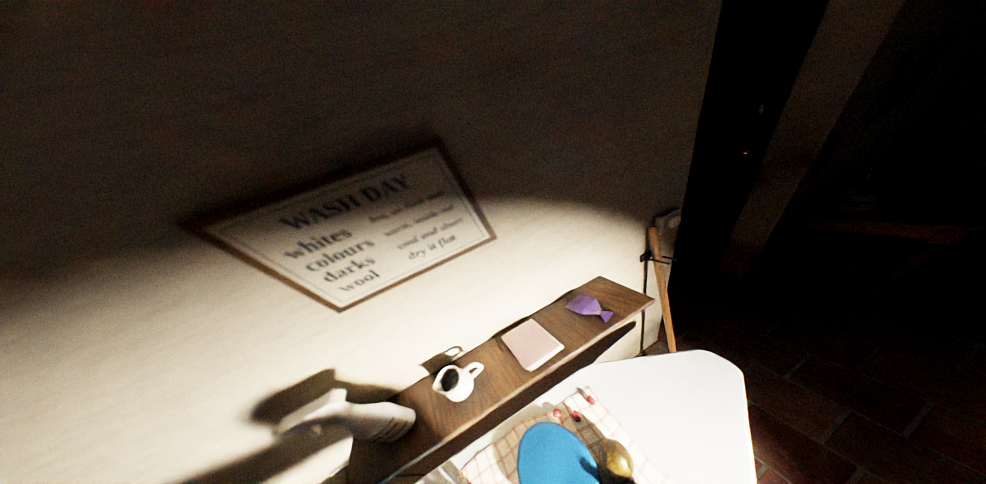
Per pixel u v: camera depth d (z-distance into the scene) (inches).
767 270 53.78
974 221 29.98
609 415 21.70
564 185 15.23
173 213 7.99
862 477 27.50
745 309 50.56
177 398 11.20
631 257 24.48
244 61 7.03
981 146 48.99
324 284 11.09
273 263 9.70
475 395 15.95
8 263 6.99
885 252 45.62
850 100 29.06
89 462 10.90
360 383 16.18
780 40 59.81
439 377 16.00
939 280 43.10
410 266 12.68
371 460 14.38
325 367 14.15
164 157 7.28
